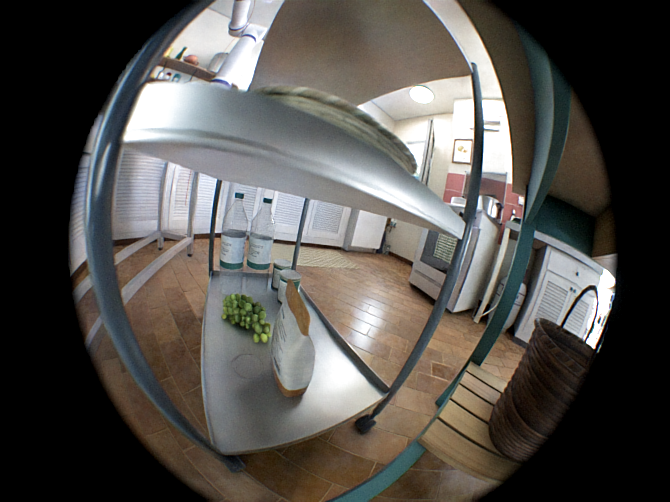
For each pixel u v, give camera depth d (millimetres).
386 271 1995
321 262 1676
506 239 963
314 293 1062
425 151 1937
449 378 528
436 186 2393
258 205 1626
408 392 465
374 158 90
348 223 2462
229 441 109
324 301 1001
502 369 521
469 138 1606
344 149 78
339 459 211
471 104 1468
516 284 293
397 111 2689
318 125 67
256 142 55
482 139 192
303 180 113
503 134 1188
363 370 372
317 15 129
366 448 250
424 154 1946
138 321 266
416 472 151
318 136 69
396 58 228
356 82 359
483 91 1159
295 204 1866
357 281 1459
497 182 1361
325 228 2187
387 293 1362
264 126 55
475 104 184
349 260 2020
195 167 127
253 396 220
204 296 639
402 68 255
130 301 293
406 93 2057
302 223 731
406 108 2485
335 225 2267
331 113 119
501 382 240
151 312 353
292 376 228
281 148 62
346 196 157
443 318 1105
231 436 120
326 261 1750
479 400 207
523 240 285
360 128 135
